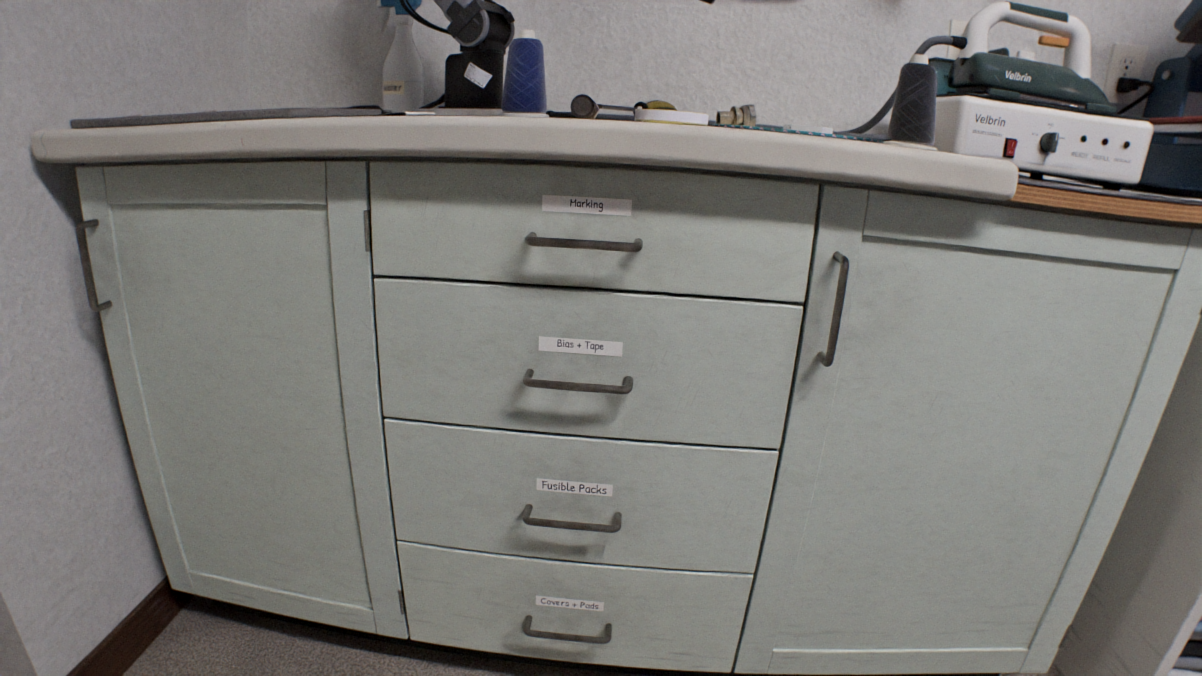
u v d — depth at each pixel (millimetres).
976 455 747
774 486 785
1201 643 818
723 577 830
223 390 815
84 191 731
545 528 827
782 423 749
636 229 690
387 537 859
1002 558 796
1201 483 739
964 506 773
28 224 701
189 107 999
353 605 919
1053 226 640
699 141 615
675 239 689
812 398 735
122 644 873
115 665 857
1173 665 824
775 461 766
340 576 903
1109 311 669
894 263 680
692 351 729
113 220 747
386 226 713
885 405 736
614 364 743
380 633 928
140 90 873
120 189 726
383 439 811
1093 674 885
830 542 806
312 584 916
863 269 686
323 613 928
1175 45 988
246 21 1126
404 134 637
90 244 756
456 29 851
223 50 1070
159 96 918
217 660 932
